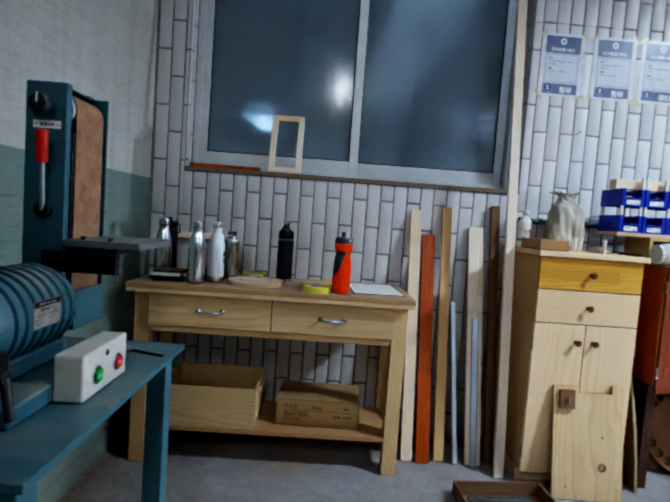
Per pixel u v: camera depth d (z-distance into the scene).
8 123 1.248
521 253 2.101
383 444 1.957
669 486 2.047
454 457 2.114
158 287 1.843
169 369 1.020
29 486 0.508
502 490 1.874
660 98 2.271
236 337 2.310
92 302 0.952
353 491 1.836
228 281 1.971
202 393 1.936
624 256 1.895
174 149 2.244
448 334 2.331
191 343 2.308
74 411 0.678
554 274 1.909
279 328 1.900
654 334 1.961
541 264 1.905
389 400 1.945
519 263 2.115
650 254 2.019
